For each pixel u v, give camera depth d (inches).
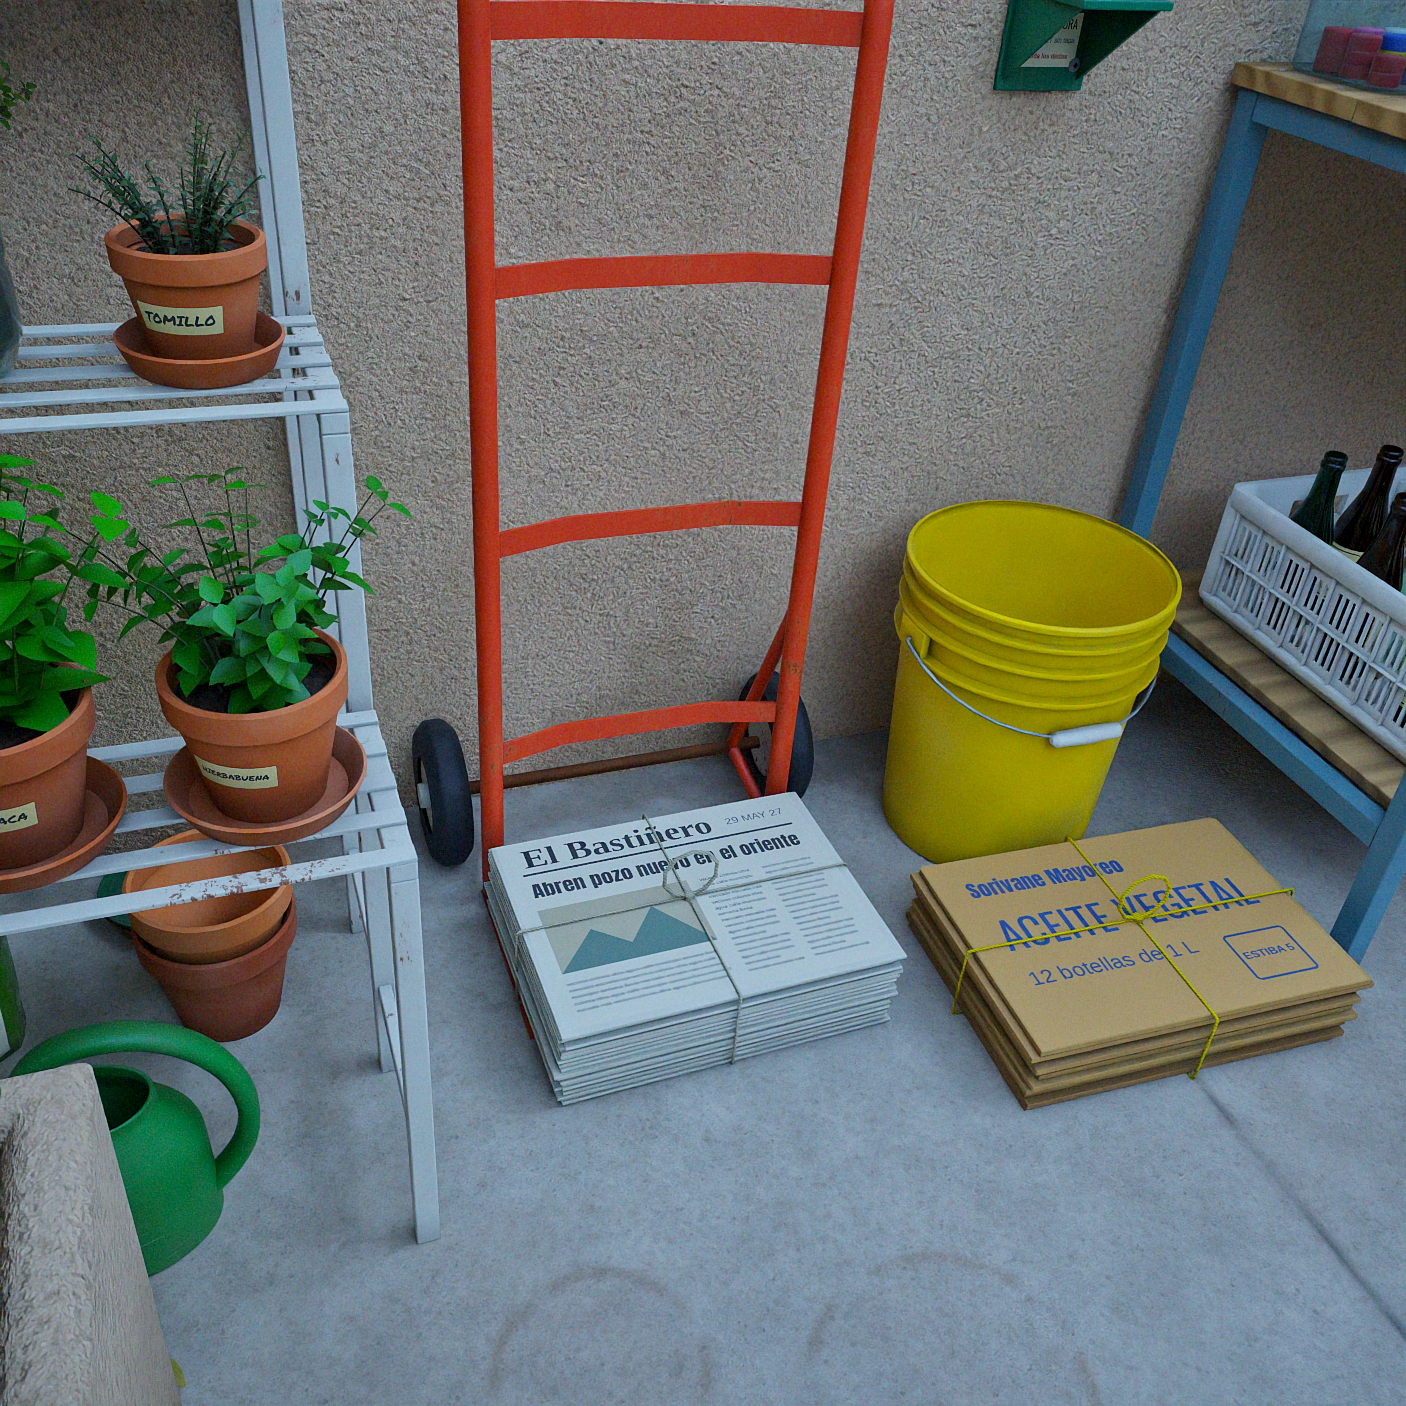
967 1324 45.52
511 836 64.18
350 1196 47.76
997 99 55.62
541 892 55.24
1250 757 74.15
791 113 52.94
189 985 49.62
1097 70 56.46
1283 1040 56.39
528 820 65.23
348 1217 47.08
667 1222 47.82
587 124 50.49
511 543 51.05
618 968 52.09
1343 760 59.73
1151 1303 46.69
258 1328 43.63
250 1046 52.85
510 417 55.92
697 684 67.36
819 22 44.48
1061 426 66.28
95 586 33.29
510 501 58.07
